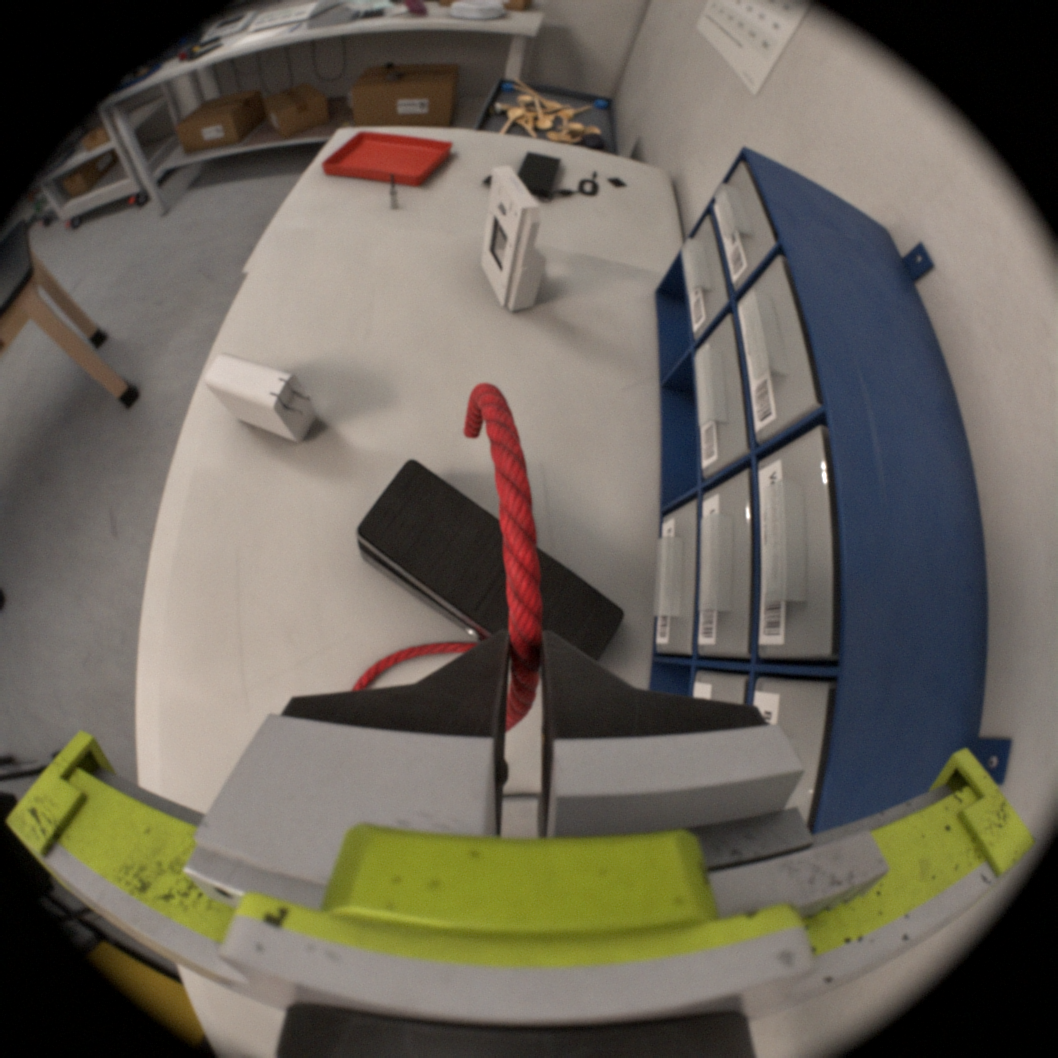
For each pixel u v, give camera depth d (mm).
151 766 277
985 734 165
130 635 1046
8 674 871
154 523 1129
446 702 77
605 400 408
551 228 672
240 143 1208
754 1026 222
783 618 210
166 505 327
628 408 410
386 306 396
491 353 400
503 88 880
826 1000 172
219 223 1377
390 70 1101
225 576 326
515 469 109
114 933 712
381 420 372
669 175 771
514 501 107
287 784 51
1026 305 134
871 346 205
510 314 413
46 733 878
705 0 458
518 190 293
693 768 57
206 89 1086
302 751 57
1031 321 134
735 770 55
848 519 174
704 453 321
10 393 1059
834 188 321
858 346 202
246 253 1361
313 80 1270
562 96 921
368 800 51
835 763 150
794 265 207
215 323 1286
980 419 200
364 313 391
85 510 1082
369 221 626
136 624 1058
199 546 327
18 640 917
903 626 169
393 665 336
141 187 1221
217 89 1119
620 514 387
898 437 193
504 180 293
